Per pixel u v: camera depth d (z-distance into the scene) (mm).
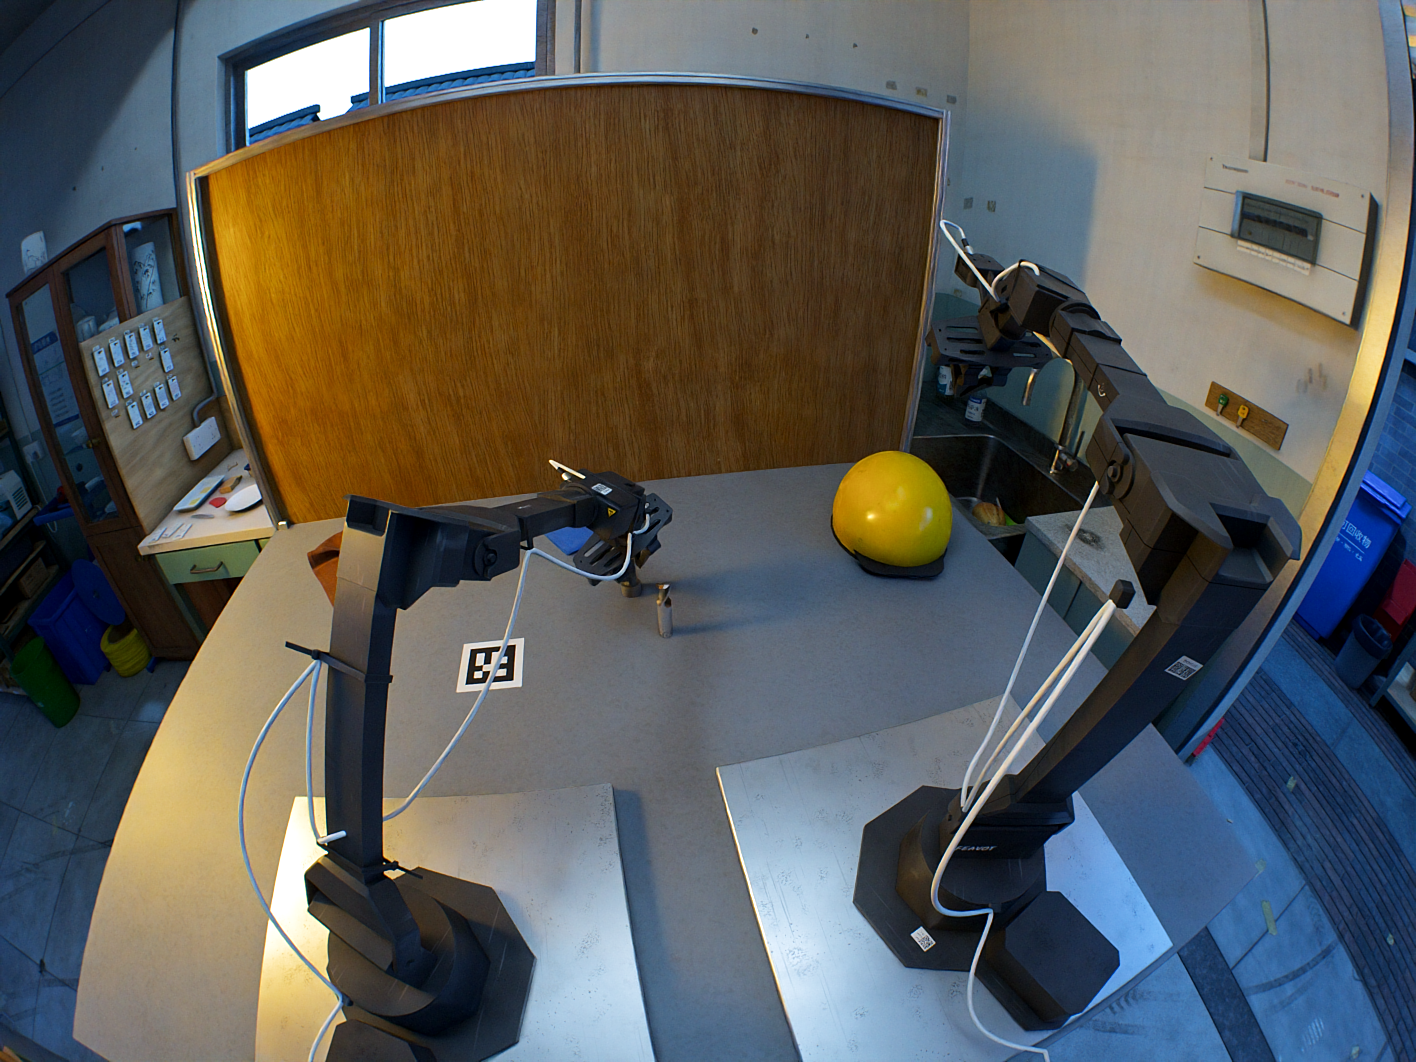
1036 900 363
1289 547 152
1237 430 815
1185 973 765
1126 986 309
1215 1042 551
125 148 757
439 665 685
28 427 1034
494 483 1052
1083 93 952
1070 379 1326
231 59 813
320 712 588
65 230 768
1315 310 538
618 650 730
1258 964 678
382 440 939
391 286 792
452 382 920
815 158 840
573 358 956
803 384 1091
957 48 1299
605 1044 310
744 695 670
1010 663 705
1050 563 1001
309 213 670
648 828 512
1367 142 292
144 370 973
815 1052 308
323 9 828
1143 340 1040
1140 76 756
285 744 534
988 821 342
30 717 1009
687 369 1020
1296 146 458
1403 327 377
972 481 1658
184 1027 190
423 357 879
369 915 252
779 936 404
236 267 665
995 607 808
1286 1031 447
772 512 1036
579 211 813
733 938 414
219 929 305
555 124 718
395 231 742
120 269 792
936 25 1245
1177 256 870
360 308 794
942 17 1227
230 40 744
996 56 1199
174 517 1105
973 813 230
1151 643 210
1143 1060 606
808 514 1032
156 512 1060
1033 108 1151
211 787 448
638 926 421
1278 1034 457
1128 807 487
